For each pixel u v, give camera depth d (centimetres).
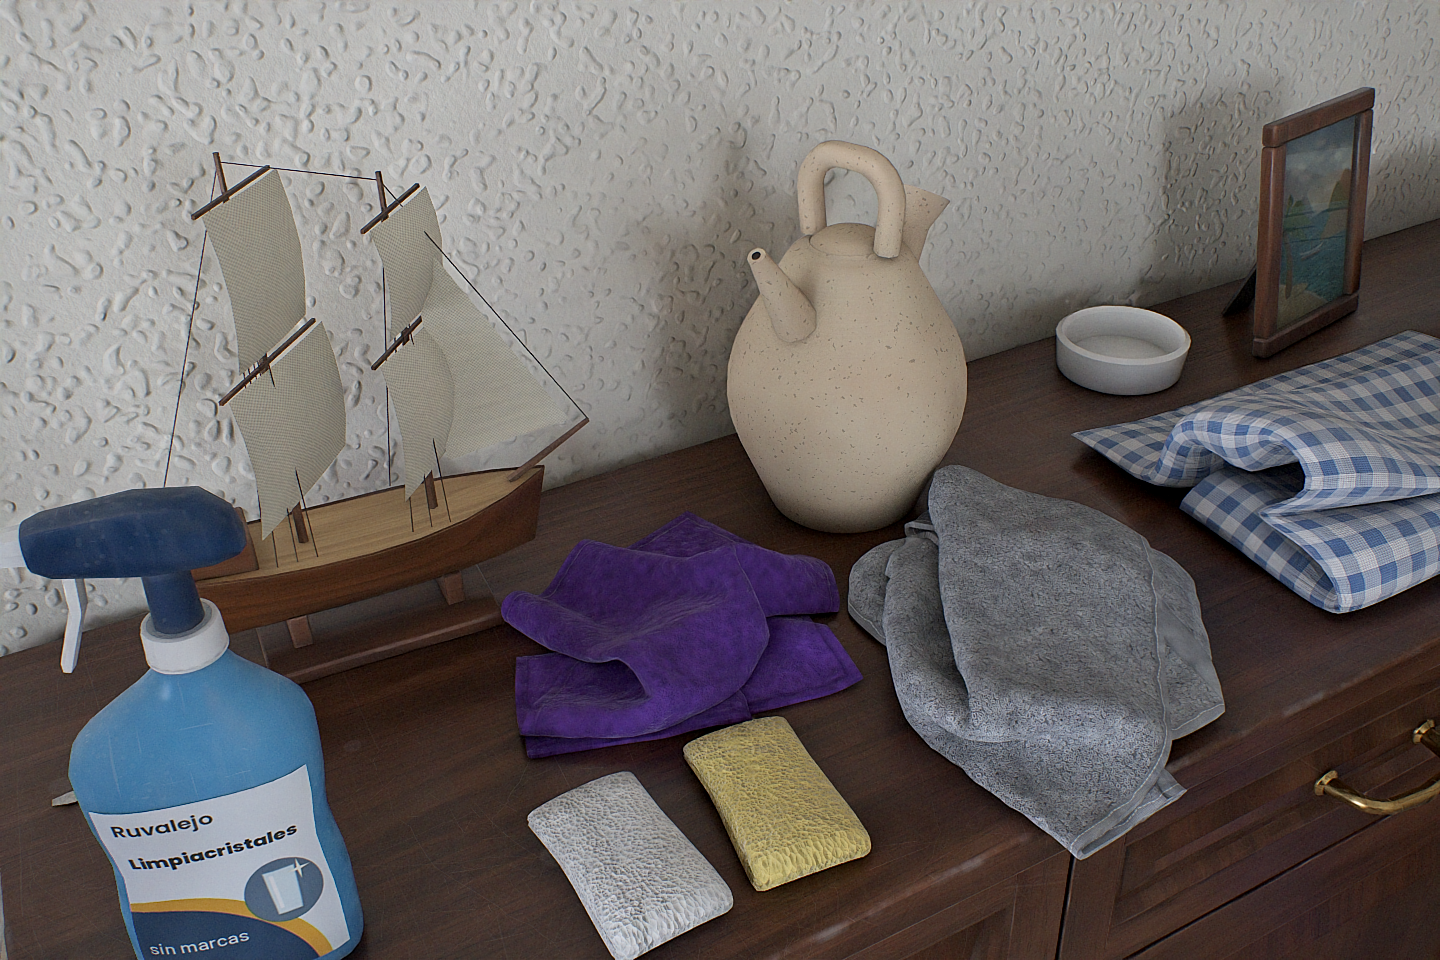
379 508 90.1
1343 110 116.3
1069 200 120.8
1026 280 122.8
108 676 88.2
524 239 96.9
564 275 99.8
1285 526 90.8
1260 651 87.1
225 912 64.2
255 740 60.2
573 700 82.7
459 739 82.3
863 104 105.7
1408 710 95.0
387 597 92.7
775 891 72.0
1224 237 133.1
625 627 88.3
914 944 76.7
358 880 73.4
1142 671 81.7
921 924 76.1
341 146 87.7
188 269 86.6
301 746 61.7
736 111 100.5
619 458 109.8
